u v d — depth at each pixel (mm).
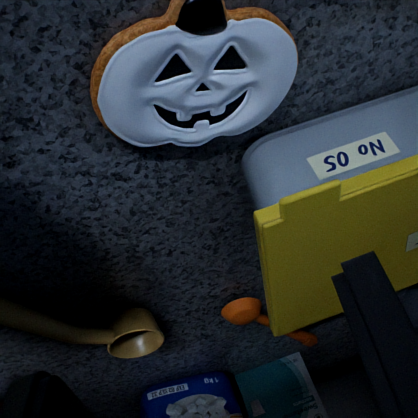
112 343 381
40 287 334
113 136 259
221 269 385
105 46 218
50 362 414
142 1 209
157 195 303
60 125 244
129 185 289
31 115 234
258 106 258
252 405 534
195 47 222
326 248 273
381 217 267
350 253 286
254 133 288
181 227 332
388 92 296
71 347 405
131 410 546
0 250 296
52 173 265
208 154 290
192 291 396
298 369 550
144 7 212
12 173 256
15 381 83
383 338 60
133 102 233
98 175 276
